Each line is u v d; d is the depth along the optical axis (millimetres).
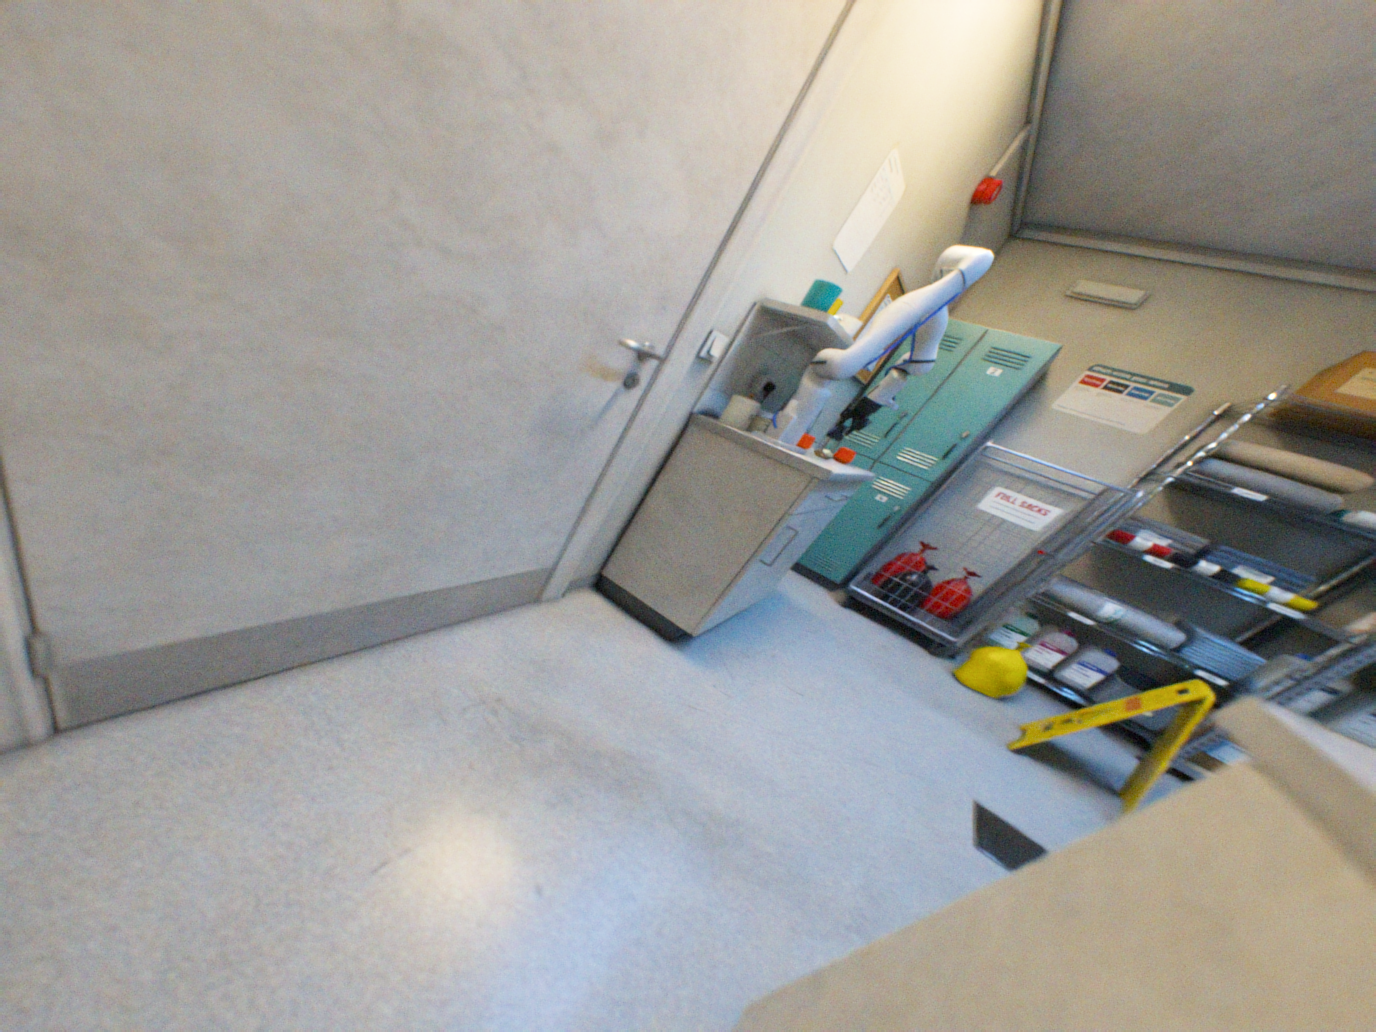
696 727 1181
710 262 960
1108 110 1467
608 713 1120
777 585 2332
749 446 1231
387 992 565
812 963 763
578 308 813
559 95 578
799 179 980
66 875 562
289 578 782
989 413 2005
